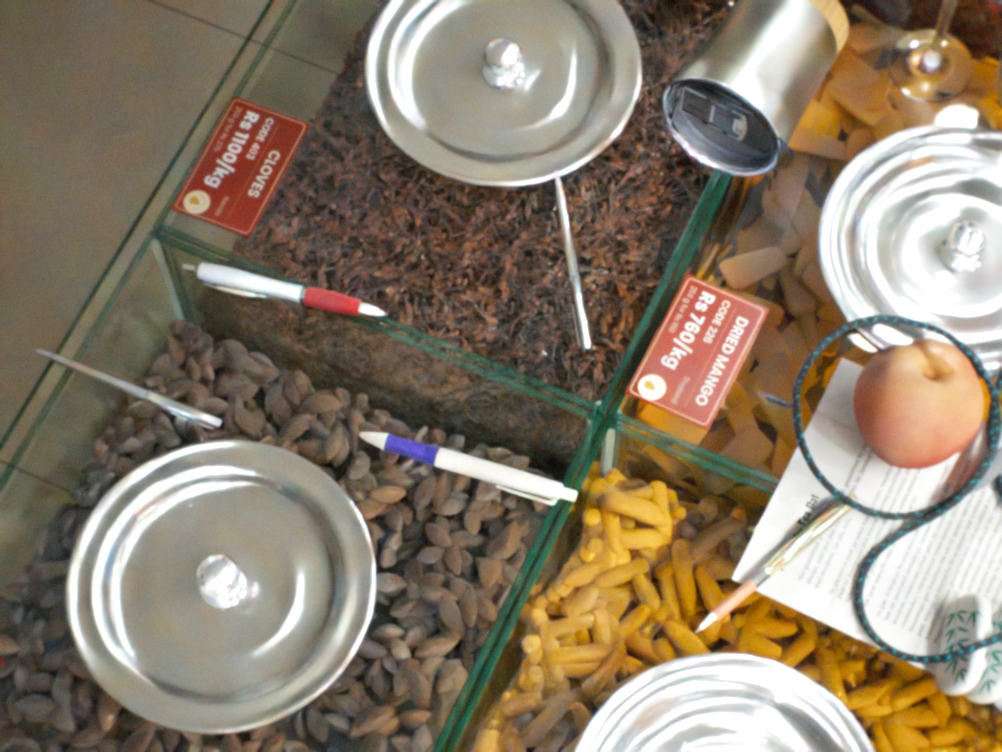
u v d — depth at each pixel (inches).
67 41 98.59
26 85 97.60
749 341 52.31
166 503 50.96
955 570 49.86
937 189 54.49
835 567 49.90
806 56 52.64
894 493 50.67
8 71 97.92
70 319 92.61
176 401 51.48
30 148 96.21
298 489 50.74
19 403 90.95
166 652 49.45
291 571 50.24
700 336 52.37
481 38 56.40
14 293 93.15
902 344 49.43
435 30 56.58
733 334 52.39
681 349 52.23
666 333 52.41
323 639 49.28
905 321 52.38
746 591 49.33
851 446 51.18
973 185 54.55
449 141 55.13
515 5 56.90
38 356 91.87
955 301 53.11
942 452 49.05
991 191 54.47
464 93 55.69
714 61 52.02
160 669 49.29
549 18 56.72
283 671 49.22
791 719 48.63
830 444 51.20
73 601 49.56
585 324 52.28
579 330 52.26
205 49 98.37
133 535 50.63
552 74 55.93
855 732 48.19
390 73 55.57
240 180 54.26
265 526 50.72
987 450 51.12
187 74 97.81
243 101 55.24
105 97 97.31
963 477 50.83
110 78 97.74
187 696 48.73
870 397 48.98
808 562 49.96
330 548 50.38
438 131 55.28
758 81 51.66
